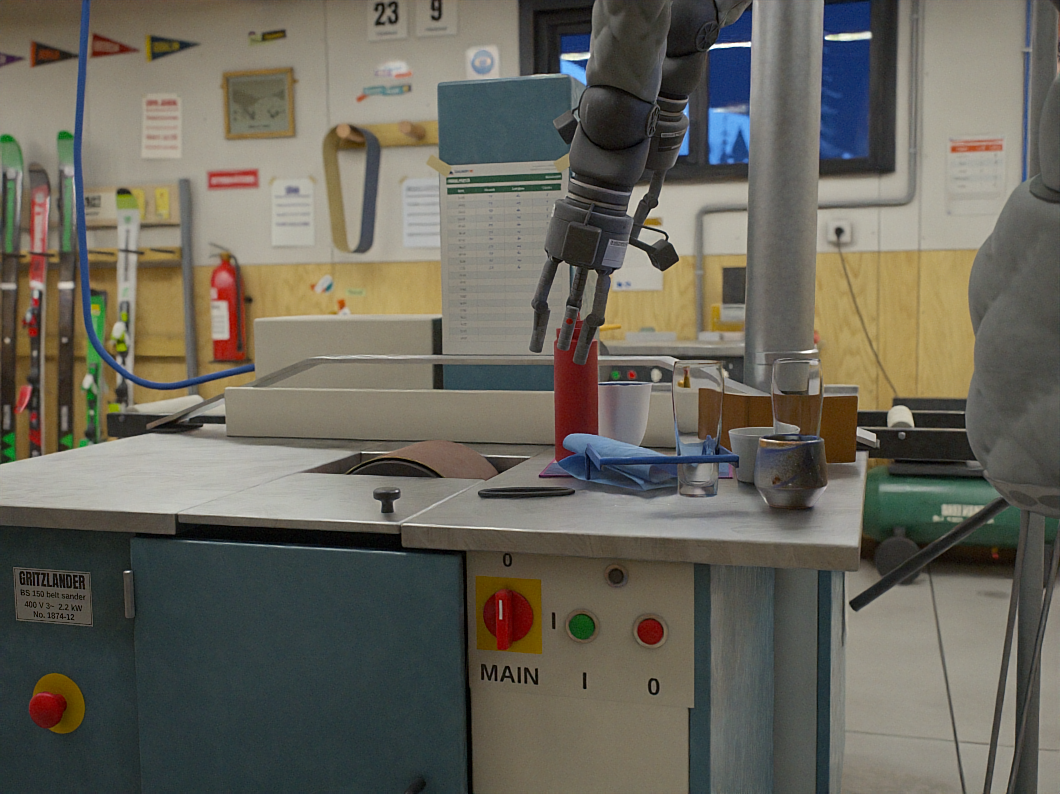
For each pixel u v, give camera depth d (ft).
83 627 4.143
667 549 3.436
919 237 14.845
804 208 5.400
